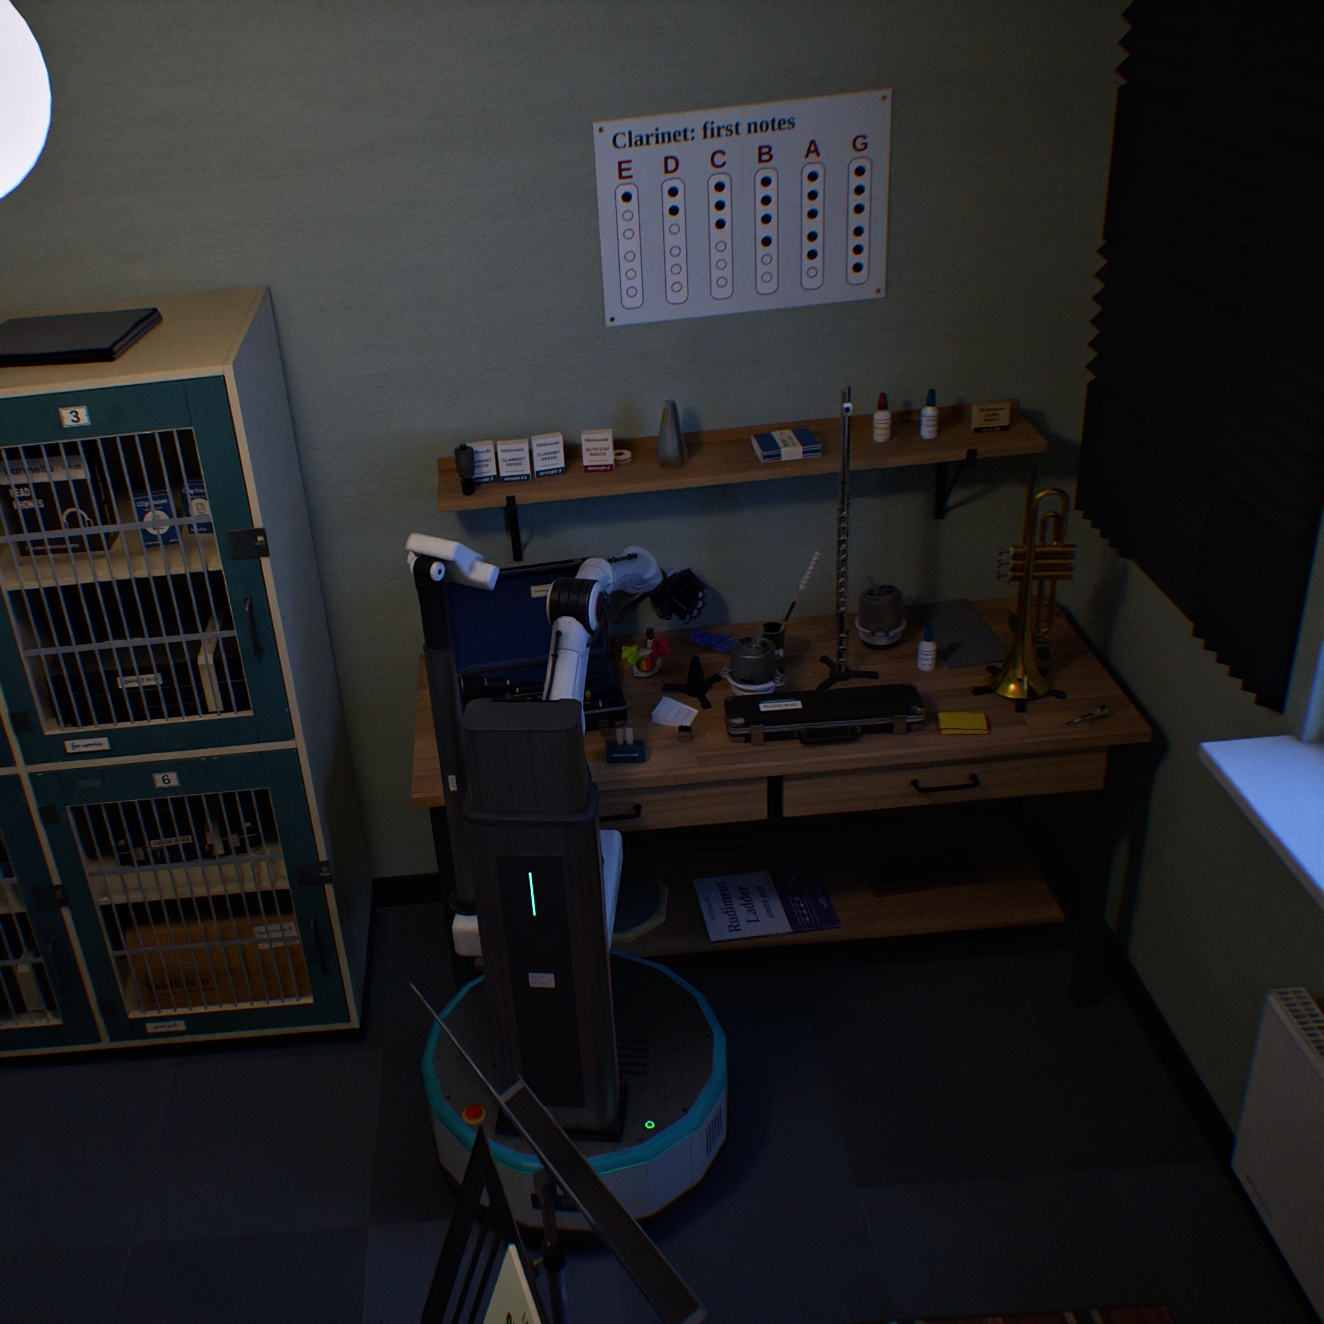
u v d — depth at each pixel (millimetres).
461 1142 2812
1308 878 2138
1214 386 2536
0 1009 3430
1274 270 2324
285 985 3425
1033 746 2902
